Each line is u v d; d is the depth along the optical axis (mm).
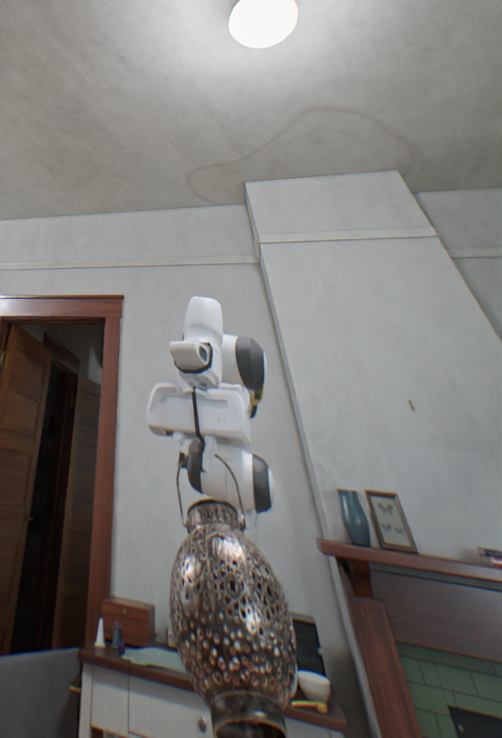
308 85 2136
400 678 1285
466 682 1266
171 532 1901
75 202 3277
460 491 1551
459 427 1675
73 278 3009
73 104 2424
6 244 3423
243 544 521
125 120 2484
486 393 1724
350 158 2537
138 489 2046
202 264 2795
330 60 2005
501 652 1269
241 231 2892
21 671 1450
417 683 1288
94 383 4425
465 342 1866
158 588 1787
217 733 436
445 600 1366
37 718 1415
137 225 3182
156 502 1991
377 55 1956
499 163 2435
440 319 1955
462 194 2632
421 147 2400
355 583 1434
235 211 3021
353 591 1434
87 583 3446
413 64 1974
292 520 1818
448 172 2543
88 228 3297
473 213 2529
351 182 2605
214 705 432
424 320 1970
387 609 1387
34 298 2963
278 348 2310
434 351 1875
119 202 3209
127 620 1625
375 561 1376
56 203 3320
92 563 1890
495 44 1849
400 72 2016
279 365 2250
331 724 1226
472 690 1253
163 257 2921
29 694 1432
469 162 2455
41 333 3679
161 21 1936
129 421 2265
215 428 675
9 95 2422
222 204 3080
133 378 2414
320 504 1687
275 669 437
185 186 2950
